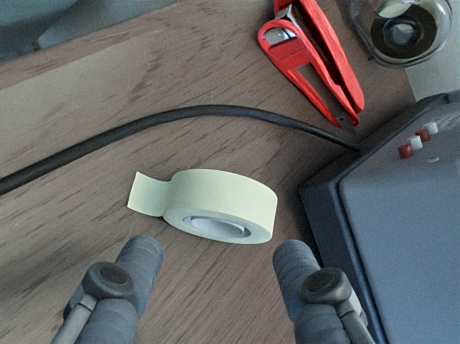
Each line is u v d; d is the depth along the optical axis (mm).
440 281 245
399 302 267
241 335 252
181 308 225
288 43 290
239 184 193
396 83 457
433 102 417
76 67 202
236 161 269
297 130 320
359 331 107
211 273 242
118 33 221
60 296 183
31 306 174
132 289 126
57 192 187
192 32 257
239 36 287
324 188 273
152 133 227
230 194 190
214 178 193
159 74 236
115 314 114
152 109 229
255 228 201
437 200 229
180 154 238
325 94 326
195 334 229
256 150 284
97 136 199
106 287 120
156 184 222
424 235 241
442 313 251
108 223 202
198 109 244
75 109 198
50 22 728
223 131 265
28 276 175
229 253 254
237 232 220
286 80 318
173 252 226
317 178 289
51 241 183
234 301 252
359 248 273
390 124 382
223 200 189
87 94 204
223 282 248
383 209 252
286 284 140
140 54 228
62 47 198
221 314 244
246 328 256
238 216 188
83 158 198
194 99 251
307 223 313
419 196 235
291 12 294
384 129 369
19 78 183
